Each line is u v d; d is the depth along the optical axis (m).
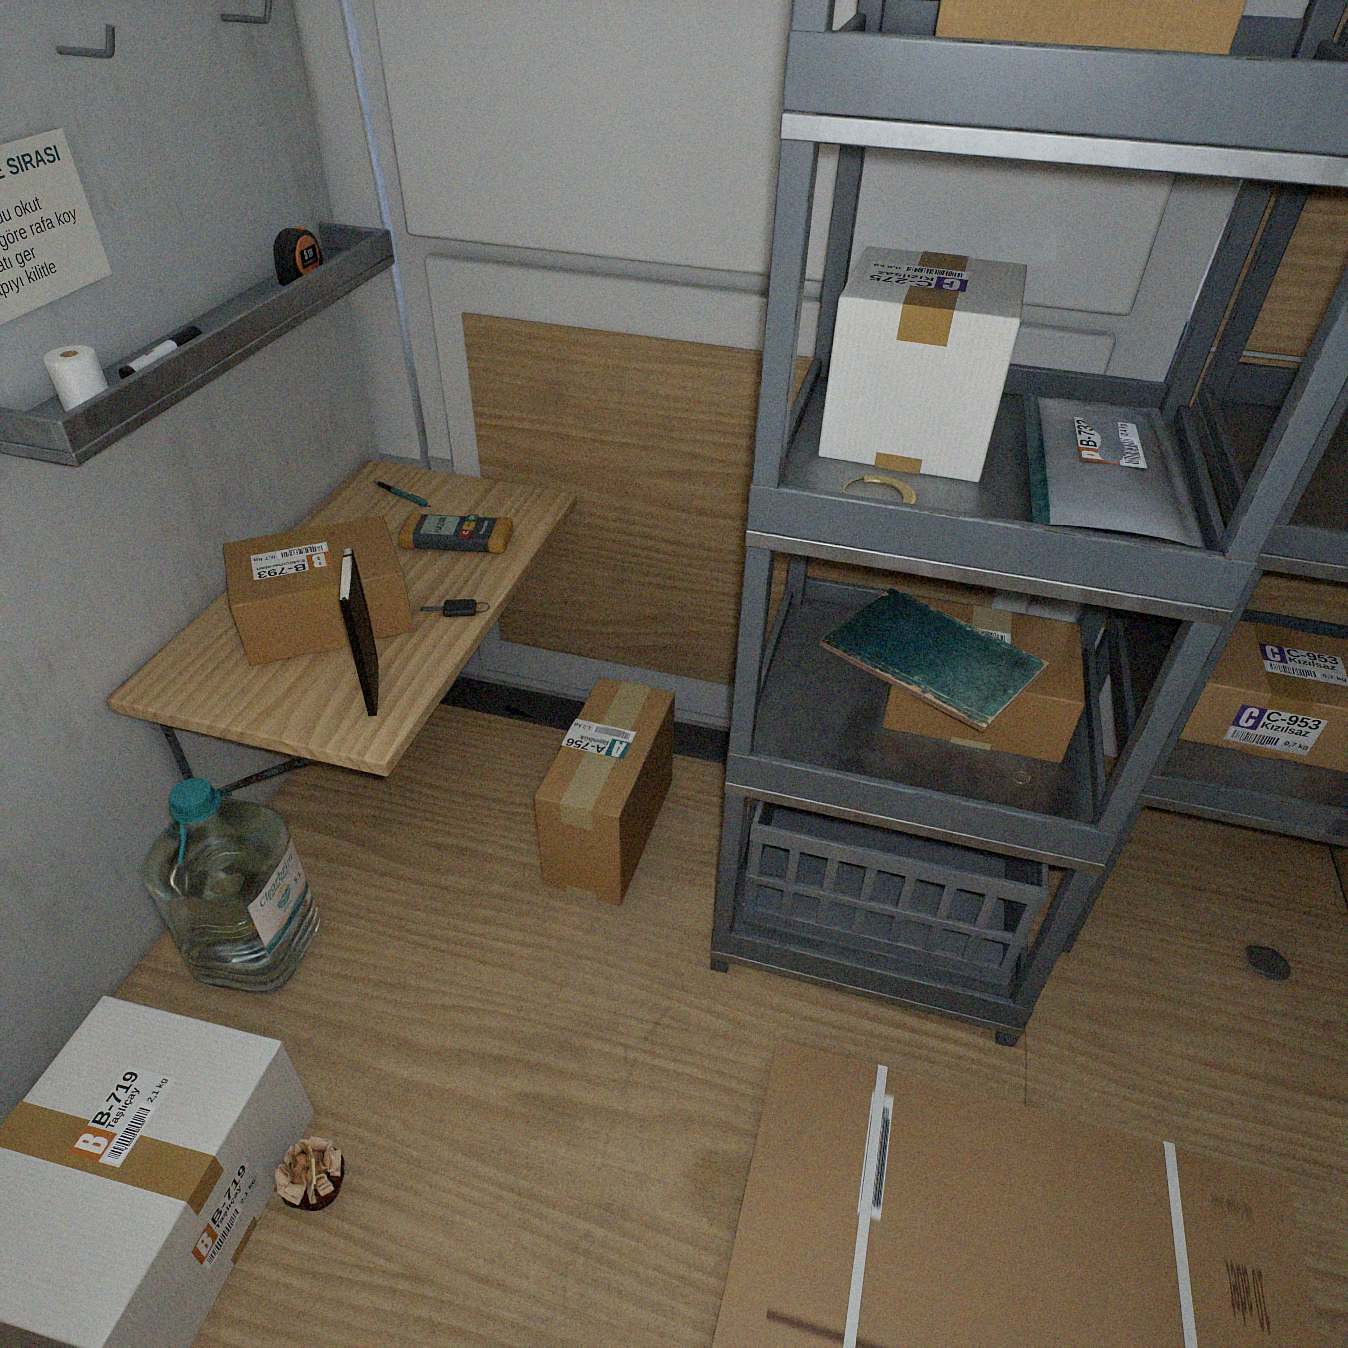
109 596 1.218
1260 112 0.620
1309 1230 1.160
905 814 1.102
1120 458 0.956
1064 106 0.646
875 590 1.397
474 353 1.589
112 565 1.213
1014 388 1.161
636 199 1.334
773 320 0.790
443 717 1.811
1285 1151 1.231
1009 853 1.096
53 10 0.994
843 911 1.417
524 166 1.347
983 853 1.505
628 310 1.478
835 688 1.285
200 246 1.252
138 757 1.323
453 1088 1.272
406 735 1.206
